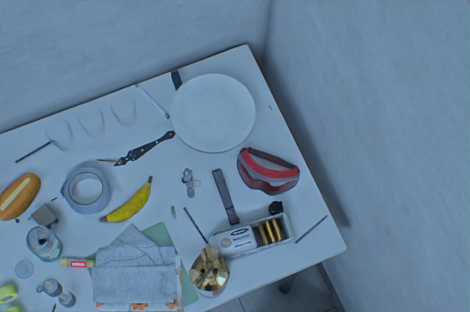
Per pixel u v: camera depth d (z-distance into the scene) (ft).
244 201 5.705
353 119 5.006
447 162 3.819
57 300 5.395
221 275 4.964
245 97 5.928
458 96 3.432
